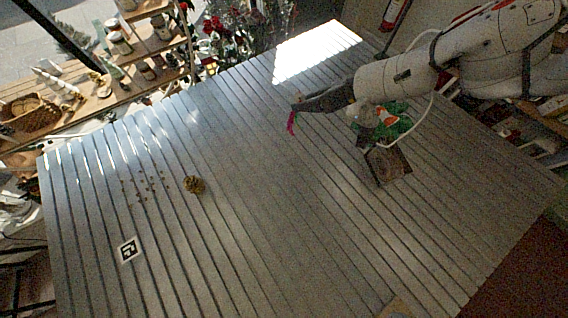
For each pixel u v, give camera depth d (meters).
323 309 0.508
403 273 0.541
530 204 0.619
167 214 0.623
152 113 0.806
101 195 0.654
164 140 0.746
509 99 1.284
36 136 0.908
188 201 0.640
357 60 0.930
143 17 0.800
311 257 0.563
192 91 0.857
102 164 0.718
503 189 0.646
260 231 0.596
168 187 0.657
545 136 1.340
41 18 0.951
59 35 1.028
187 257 0.567
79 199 0.649
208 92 0.853
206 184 0.678
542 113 1.213
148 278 0.545
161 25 0.887
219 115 0.796
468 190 0.642
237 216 0.618
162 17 0.957
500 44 0.183
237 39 0.952
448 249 0.566
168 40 0.948
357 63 0.921
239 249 0.574
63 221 0.618
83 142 0.748
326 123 0.770
